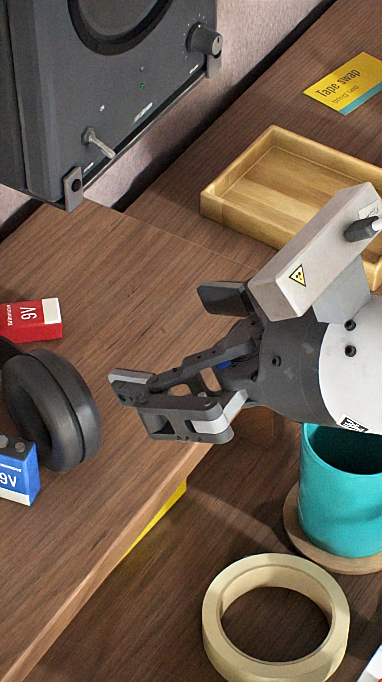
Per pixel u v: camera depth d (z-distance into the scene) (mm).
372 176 1250
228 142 1310
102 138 707
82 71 667
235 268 1070
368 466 1096
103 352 1011
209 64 769
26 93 654
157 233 1097
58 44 640
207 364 840
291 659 1007
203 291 931
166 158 1313
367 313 771
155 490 927
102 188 1230
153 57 720
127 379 874
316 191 1253
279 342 799
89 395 898
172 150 1317
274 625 1027
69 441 890
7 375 917
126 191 1270
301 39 1422
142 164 1276
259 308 859
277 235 1199
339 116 1336
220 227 1230
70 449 893
